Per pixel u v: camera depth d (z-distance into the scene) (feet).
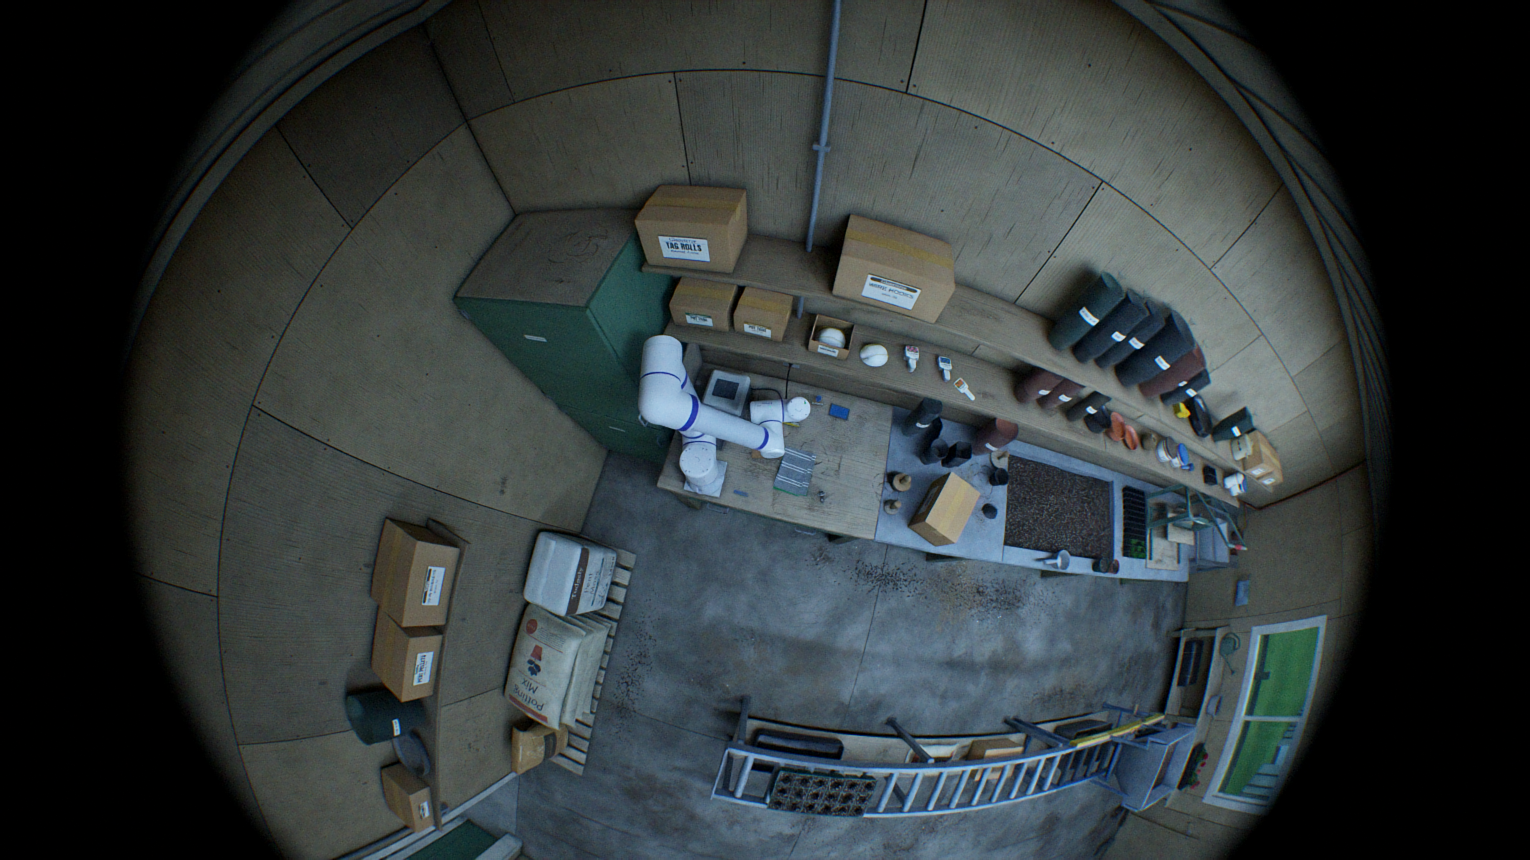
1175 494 5.599
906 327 4.658
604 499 8.831
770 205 3.438
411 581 2.703
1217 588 5.061
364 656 2.275
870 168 2.712
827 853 5.120
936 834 5.044
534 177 3.369
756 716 6.896
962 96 1.735
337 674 1.731
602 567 7.122
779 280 3.581
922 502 5.851
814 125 2.443
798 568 8.208
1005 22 0.971
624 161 3.133
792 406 4.922
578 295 3.251
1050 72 1.155
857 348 4.733
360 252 1.926
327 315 1.769
